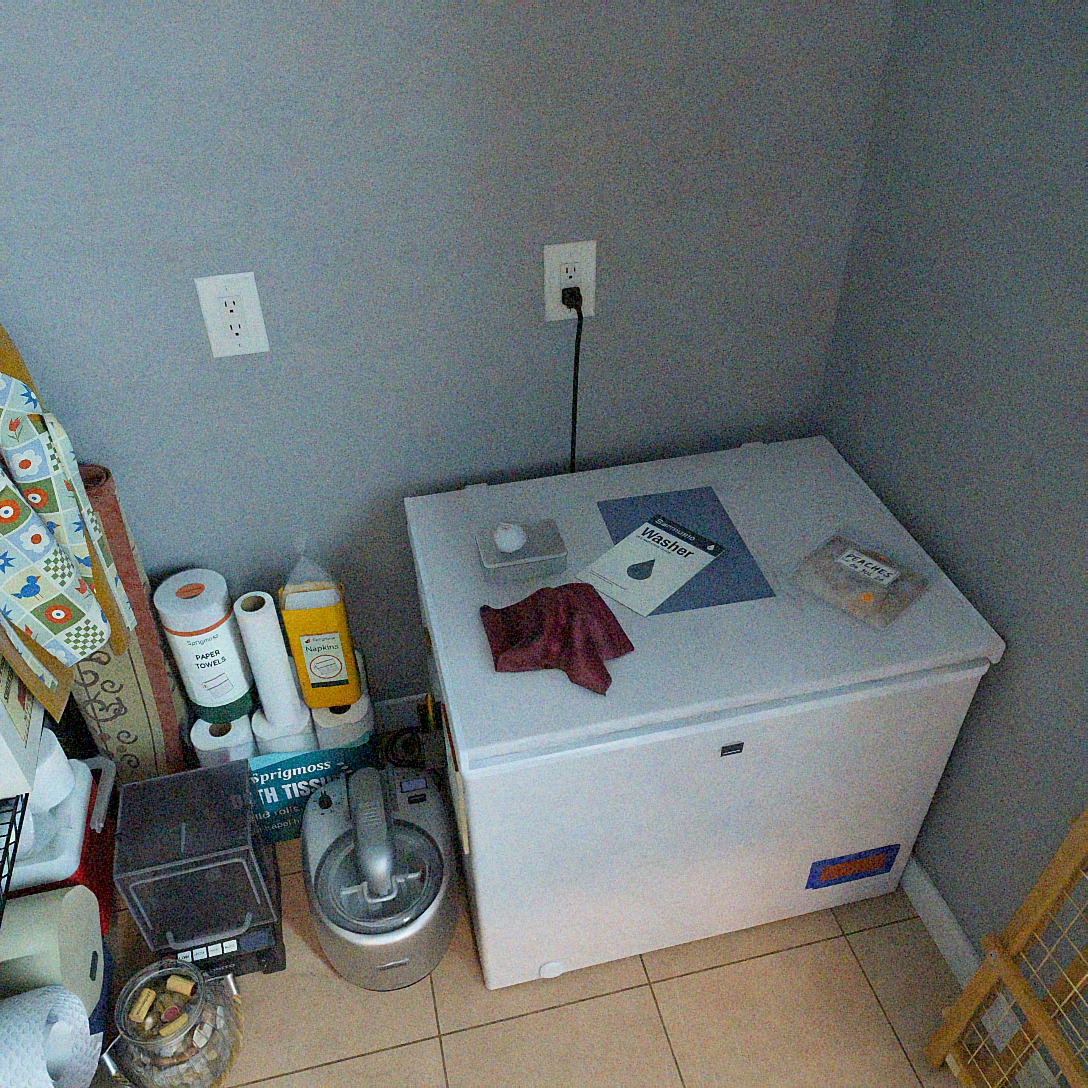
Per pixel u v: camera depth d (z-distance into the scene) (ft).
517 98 4.555
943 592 4.797
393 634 6.494
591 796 4.543
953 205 4.515
